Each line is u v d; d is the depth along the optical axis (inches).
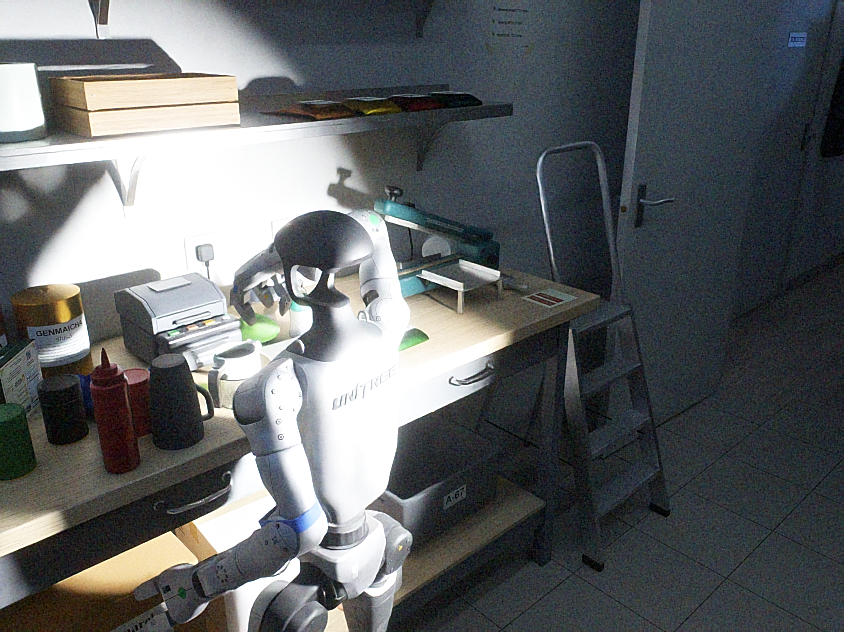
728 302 123.40
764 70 109.35
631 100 91.63
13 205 56.94
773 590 84.18
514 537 82.13
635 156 93.23
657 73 91.38
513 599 82.75
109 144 50.81
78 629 51.99
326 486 41.88
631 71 109.69
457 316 70.10
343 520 44.01
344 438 41.67
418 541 76.26
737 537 93.02
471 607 81.58
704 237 111.42
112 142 50.92
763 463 109.05
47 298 54.54
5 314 58.67
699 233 110.03
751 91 108.50
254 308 66.22
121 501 44.07
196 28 63.05
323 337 40.97
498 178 95.44
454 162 89.06
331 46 72.77
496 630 78.45
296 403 38.64
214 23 64.01
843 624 79.35
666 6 88.75
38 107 51.00
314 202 76.42
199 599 42.14
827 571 87.17
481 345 64.24
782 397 128.86
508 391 110.05
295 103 71.44
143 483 44.78
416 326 67.69
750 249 158.88
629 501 100.12
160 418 46.79
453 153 88.53
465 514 81.10
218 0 63.71
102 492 43.18
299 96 71.53
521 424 107.98
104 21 57.47
